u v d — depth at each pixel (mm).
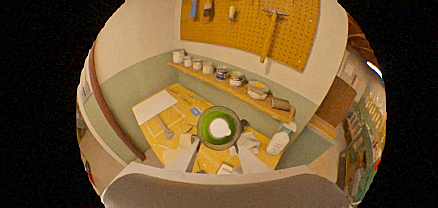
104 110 507
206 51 738
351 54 1369
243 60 613
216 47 669
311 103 488
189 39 737
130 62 642
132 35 505
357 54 1181
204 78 676
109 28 211
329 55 313
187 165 86
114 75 551
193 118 823
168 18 678
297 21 306
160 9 541
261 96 539
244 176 52
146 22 533
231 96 830
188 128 750
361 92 1583
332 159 1406
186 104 929
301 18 285
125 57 571
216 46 665
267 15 365
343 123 2161
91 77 267
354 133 1537
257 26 428
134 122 949
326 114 696
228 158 629
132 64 670
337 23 185
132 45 567
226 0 404
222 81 659
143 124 708
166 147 617
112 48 396
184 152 110
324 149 694
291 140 686
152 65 860
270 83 589
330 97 625
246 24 451
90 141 855
